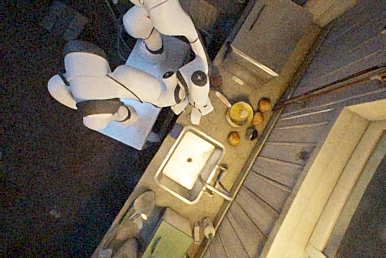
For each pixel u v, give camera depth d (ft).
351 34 2.798
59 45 6.379
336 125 1.953
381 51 2.056
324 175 1.904
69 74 1.214
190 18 1.624
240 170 3.499
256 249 2.018
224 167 3.380
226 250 2.545
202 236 3.361
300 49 3.766
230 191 3.388
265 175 2.674
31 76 6.244
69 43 1.205
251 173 3.125
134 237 3.284
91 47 1.254
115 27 6.555
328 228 1.731
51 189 6.018
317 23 3.831
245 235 2.328
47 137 6.128
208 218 3.269
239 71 3.352
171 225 2.689
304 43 3.781
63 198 6.020
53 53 6.346
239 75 3.488
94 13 6.542
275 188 2.287
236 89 3.616
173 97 2.329
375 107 1.769
